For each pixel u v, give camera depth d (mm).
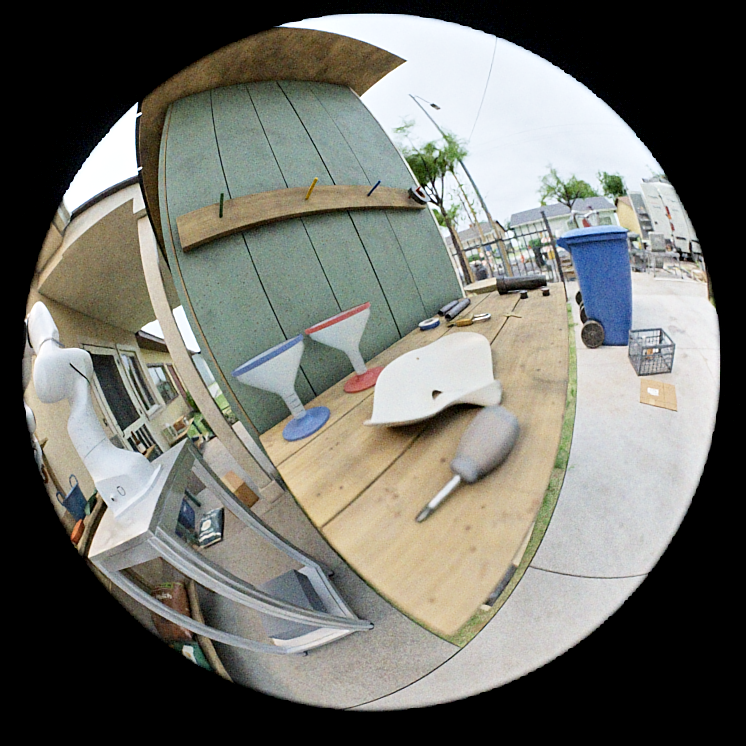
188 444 428
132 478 193
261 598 207
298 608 257
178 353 954
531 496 90
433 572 76
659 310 772
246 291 317
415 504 127
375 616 427
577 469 616
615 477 419
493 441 115
